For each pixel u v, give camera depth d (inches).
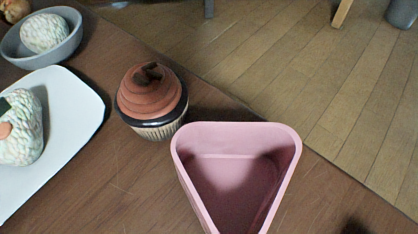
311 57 52.66
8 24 12.00
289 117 44.12
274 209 5.07
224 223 6.73
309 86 48.04
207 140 7.00
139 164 7.98
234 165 7.67
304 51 53.79
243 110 9.03
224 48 55.03
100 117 8.29
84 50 11.31
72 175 7.83
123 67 10.52
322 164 7.74
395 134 41.28
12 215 7.11
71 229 6.88
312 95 46.76
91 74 10.37
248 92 47.67
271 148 7.13
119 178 7.73
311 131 42.33
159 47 56.02
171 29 59.63
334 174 7.53
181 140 6.48
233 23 60.15
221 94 9.49
